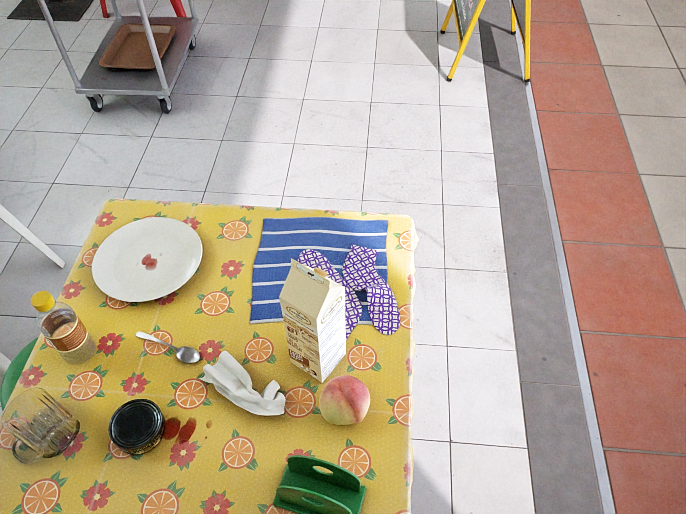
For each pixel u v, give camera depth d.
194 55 2.993
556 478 1.631
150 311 1.103
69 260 2.145
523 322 1.956
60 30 3.162
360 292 1.124
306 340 0.919
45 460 0.926
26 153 2.526
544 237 2.191
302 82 2.834
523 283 2.058
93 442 0.943
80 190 2.377
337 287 0.853
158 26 2.835
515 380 1.821
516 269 2.097
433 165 2.450
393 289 1.129
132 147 2.543
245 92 2.788
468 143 2.536
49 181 2.413
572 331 1.932
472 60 2.938
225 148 2.532
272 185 2.384
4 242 2.204
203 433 0.951
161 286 1.132
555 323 1.952
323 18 3.211
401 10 3.257
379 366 1.024
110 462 0.922
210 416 0.969
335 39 3.075
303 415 0.969
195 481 0.902
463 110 2.682
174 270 1.157
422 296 2.027
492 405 1.769
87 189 2.380
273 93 2.780
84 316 1.097
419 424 1.734
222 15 3.243
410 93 2.769
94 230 1.235
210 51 3.015
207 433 0.951
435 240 2.188
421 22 3.174
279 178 2.410
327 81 2.837
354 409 0.907
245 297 1.121
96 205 2.322
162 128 2.624
